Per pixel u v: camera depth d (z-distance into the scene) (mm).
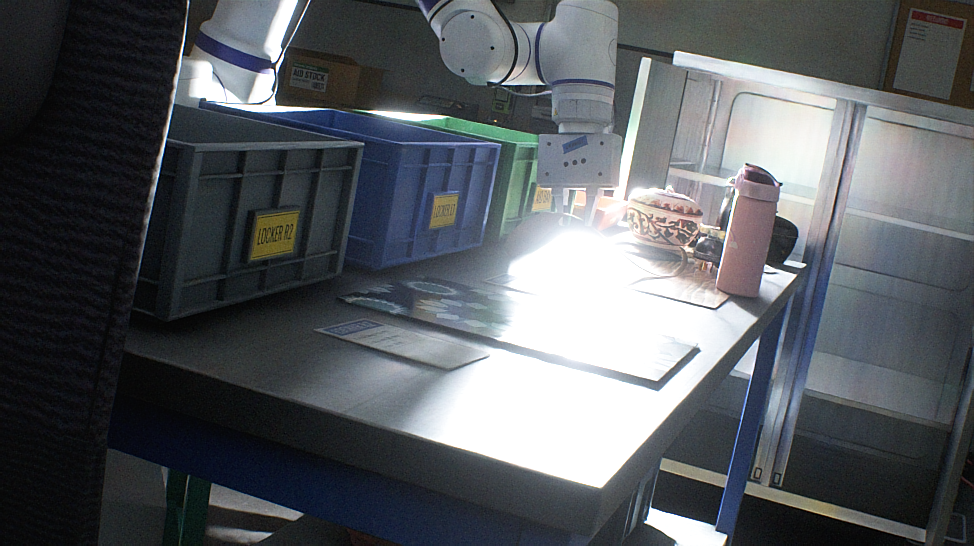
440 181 1782
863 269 3929
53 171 895
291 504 1052
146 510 2133
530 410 1122
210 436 1072
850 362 3900
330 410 1008
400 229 1680
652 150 3227
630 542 2615
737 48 4800
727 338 1658
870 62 4645
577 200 2829
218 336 1167
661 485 3891
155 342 1103
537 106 4663
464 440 996
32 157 898
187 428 1079
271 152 1292
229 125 1533
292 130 1509
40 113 898
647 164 3210
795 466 3656
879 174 3890
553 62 2009
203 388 1042
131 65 887
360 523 1032
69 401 887
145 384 1061
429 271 1733
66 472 884
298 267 1417
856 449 3977
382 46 5262
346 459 1005
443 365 1214
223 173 1200
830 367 3756
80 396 886
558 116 2004
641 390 1277
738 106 4028
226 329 1199
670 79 3239
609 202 2813
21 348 895
